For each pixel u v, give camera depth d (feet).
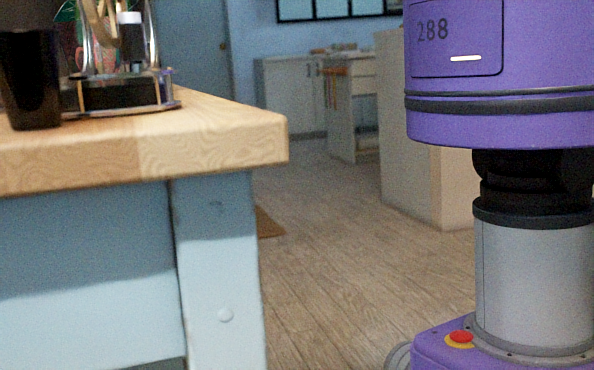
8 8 2.864
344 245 8.642
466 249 8.102
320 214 10.434
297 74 19.482
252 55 20.301
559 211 2.550
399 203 10.293
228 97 20.615
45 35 1.199
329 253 8.343
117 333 1.330
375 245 8.540
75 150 1.109
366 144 15.310
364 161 14.991
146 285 1.328
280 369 5.353
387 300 6.639
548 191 2.562
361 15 20.998
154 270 1.327
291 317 6.390
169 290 1.344
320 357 5.508
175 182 1.265
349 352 5.559
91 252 1.285
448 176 8.804
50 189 1.111
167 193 1.305
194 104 1.727
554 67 2.124
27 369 1.293
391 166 10.422
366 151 14.930
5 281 1.250
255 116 1.217
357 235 9.070
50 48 1.214
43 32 1.195
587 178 2.575
